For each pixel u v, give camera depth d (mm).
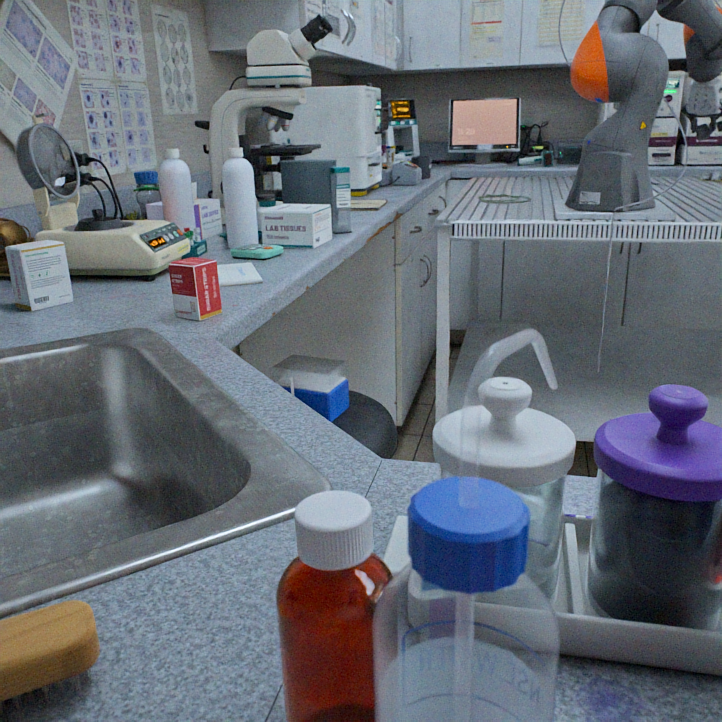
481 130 3371
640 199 1848
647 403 2307
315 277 1277
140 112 1812
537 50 3265
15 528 801
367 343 2380
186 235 1322
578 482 501
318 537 248
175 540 440
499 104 3376
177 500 756
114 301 1040
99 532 790
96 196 1617
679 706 312
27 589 398
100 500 854
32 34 1388
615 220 1814
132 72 1766
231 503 481
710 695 318
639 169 1843
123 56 1725
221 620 374
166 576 411
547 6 3192
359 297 2330
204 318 932
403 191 2389
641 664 333
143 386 813
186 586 402
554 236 1832
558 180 2863
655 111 1809
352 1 2554
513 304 3413
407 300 2421
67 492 855
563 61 3255
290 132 2245
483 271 3393
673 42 3126
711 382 2467
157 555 423
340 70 3325
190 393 675
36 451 832
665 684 324
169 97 1951
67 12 1516
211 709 318
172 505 777
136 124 1797
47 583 402
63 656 312
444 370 2075
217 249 1429
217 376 727
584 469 2362
